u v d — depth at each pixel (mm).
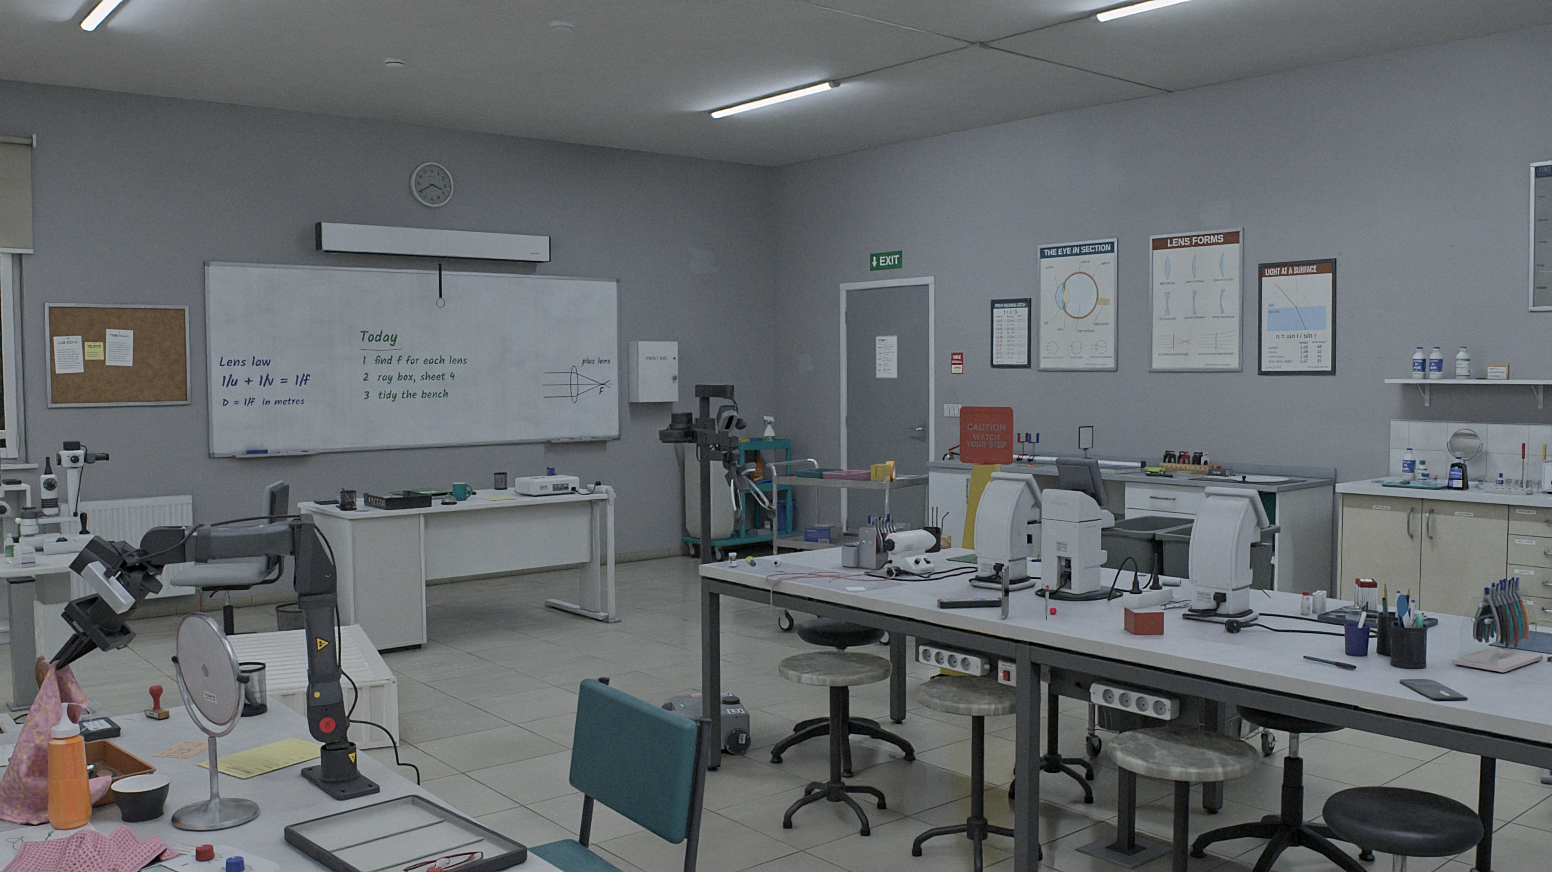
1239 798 4291
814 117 8428
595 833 4027
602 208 9491
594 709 2590
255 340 7889
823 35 6331
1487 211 6254
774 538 7122
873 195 9627
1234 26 6137
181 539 2073
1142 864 3731
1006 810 4213
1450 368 6431
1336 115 6837
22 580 5451
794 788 4462
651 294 9802
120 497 7430
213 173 7697
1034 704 3494
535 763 4752
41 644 4958
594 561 7489
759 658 6478
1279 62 6864
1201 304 7525
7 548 4680
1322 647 3181
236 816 2002
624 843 3940
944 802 4299
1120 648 3239
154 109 7460
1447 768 4557
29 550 4587
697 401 10122
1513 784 4361
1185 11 5883
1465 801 4203
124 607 1975
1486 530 5782
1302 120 6990
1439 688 2726
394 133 8431
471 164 8798
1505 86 6156
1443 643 3202
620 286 9619
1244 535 3500
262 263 7913
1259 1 5705
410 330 8546
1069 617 3609
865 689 5838
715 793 4409
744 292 10382
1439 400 6481
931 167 9159
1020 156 8532
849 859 3803
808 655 4253
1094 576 3905
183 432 7648
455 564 6943
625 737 2479
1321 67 6888
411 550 6671
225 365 7778
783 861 3791
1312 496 6779
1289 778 3644
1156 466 7786
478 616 7608
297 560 2126
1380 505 6167
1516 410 6190
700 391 5022
